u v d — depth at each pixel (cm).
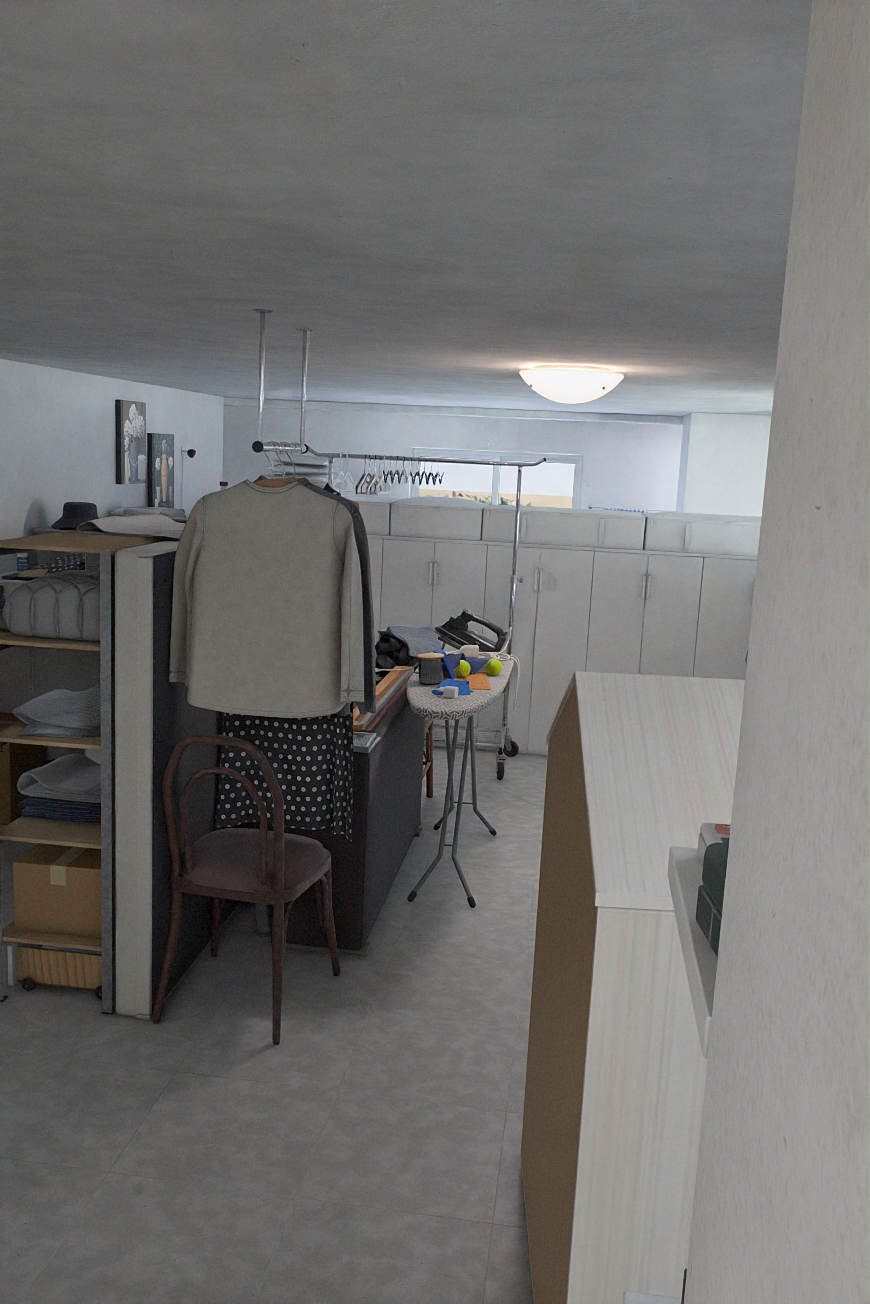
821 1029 25.4
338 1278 239.1
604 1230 180.9
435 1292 236.4
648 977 173.0
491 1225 257.8
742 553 630.8
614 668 649.3
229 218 177.8
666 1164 178.5
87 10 93.7
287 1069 318.2
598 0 86.8
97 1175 268.8
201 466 841.8
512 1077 319.5
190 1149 280.3
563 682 654.8
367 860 385.9
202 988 363.0
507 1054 331.6
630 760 194.3
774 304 243.7
